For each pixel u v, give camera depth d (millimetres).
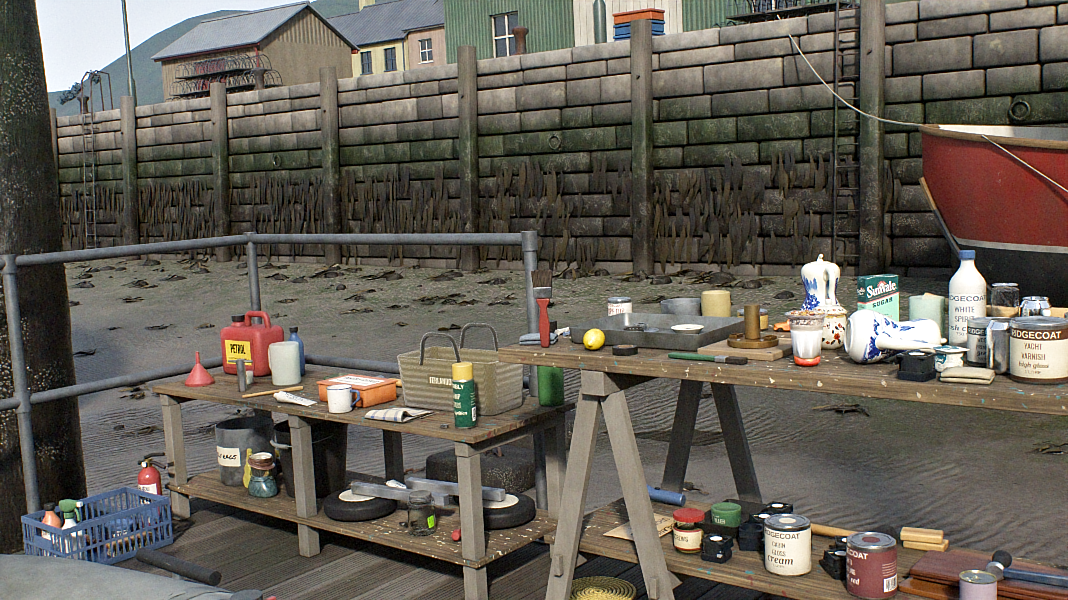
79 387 3919
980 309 2461
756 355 2520
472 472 3130
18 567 1759
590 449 2761
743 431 3102
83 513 4174
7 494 3957
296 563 3593
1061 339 2102
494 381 3299
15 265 3715
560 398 3419
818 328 2390
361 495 3638
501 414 3334
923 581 2473
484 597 3192
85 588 1696
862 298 2582
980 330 2298
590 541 2886
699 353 2615
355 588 3350
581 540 2897
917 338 2363
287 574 3497
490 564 3495
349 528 3499
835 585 2510
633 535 2705
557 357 2754
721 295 2994
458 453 3133
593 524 3021
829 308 2587
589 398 2739
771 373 2382
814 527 2833
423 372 3437
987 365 2244
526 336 2907
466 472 3129
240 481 4040
